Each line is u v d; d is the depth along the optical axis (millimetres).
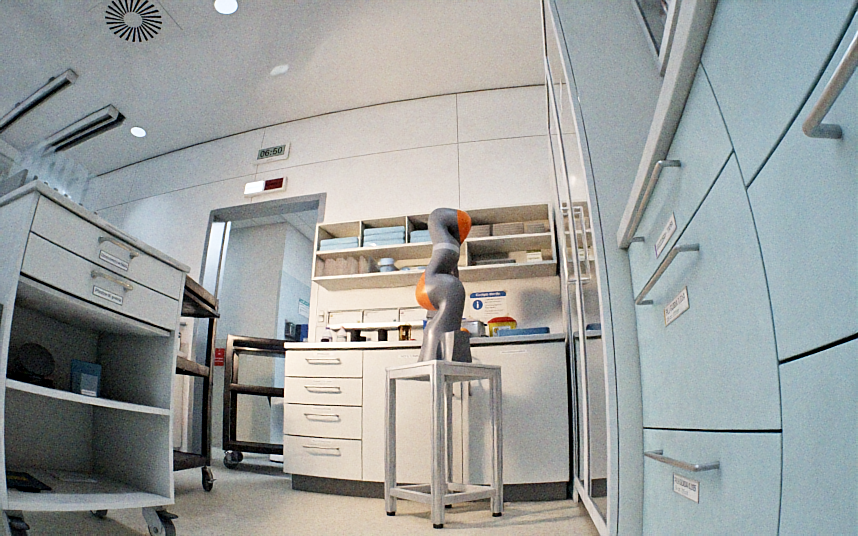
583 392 1661
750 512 384
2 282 710
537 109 3529
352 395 2544
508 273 3033
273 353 3486
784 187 340
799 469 297
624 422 1009
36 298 885
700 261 601
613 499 956
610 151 1234
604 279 1131
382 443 2425
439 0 2770
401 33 3067
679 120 625
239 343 3729
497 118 3572
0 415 606
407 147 3647
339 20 2907
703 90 502
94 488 965
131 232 4078
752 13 324
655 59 1282
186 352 3464
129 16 2485
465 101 3685
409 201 3487
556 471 2200
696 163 576
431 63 3386
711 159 518
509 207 3033
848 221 242
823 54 231
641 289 1004
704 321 593
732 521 428
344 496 2415
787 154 325
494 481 1959
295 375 2648
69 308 972
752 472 398
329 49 3184
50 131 3560
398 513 1997
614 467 981
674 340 750
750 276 435
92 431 1242
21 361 900
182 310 2164
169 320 1259
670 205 729
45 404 1053
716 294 544
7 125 3200
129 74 3088
